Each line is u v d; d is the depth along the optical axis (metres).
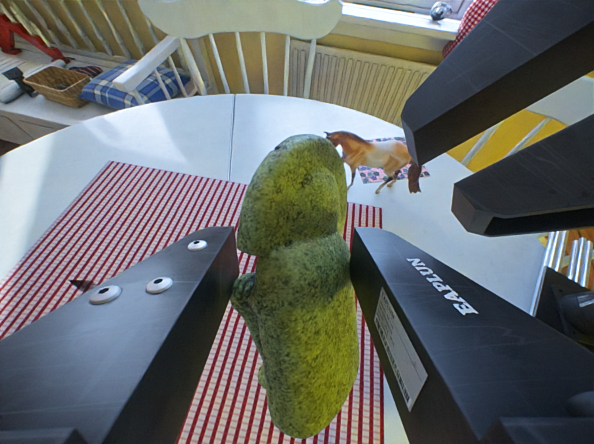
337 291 0.089
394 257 0.073
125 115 0.608
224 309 0.081
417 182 0.461
